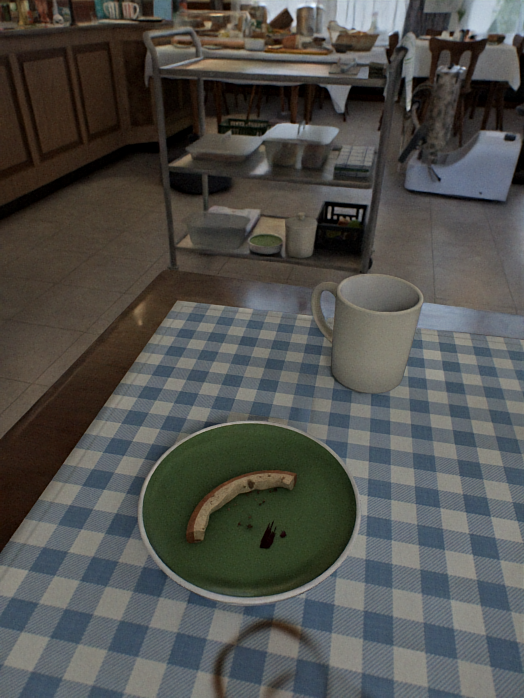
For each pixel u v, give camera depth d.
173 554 0.343
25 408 1.600
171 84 4.172
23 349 1.865
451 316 0.631
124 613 0.321
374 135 4.923
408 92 1.604
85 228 2.840
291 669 0.296
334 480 0.396
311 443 0.420
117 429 0.456
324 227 2.059
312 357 0.553
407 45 1.533
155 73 1.760
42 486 0.402
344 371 0.497
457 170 3.278
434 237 2.821
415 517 0.384
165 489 0.388
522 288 2.333
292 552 0.348
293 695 0.285
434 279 2.394
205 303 0.647
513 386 0.517
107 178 3.620
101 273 2.385
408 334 0.466
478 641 0.311
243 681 0.290
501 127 4.861
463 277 2.417
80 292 2.229
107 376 0.519
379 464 0.427
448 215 3.115
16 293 2.211
